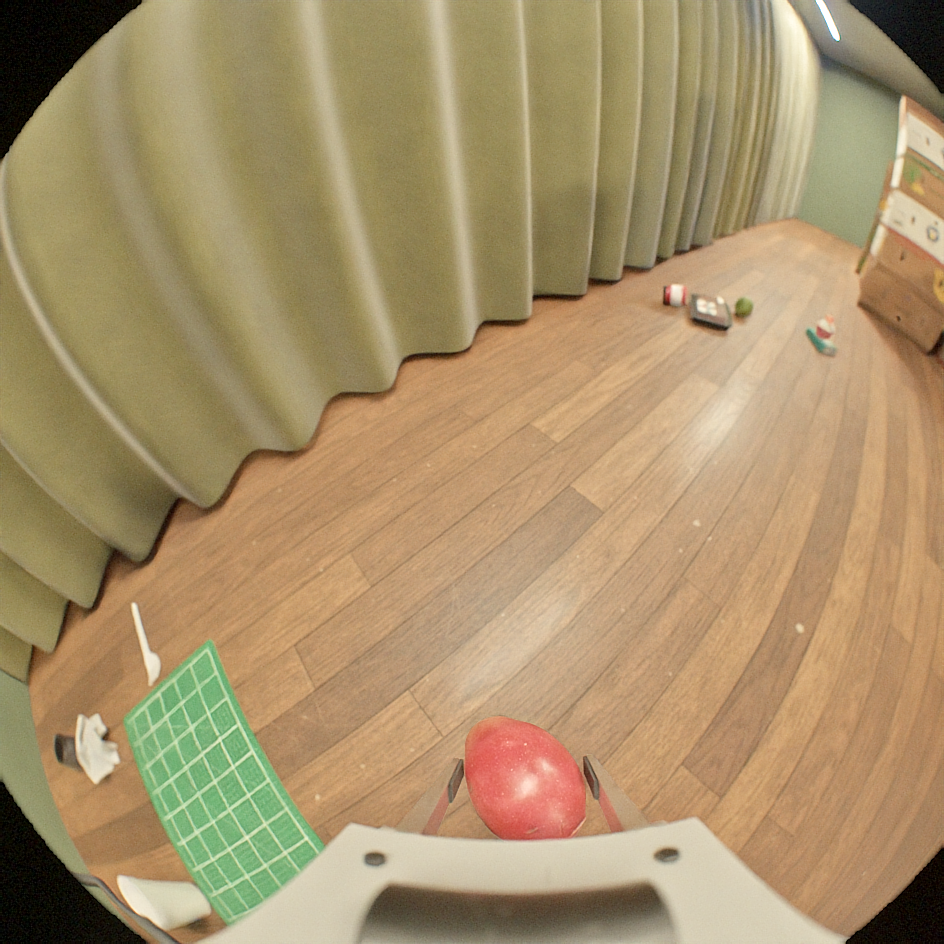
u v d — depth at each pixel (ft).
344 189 1.607
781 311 3.445
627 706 1.277
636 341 2.970
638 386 2.561
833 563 1.516
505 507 1.966
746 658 1.315
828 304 3.740
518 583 1.682
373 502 2.049
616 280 3.891
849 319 3.477
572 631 1.512
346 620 1.602
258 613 1.624
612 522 1.853
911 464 1.851
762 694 1.195
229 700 1.307
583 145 2.263
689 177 3.634
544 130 2.223
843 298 3.990
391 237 2.089
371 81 1.262
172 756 1.060
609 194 2.929
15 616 0.883
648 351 2.862
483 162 2.069
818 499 1.792
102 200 0.758
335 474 2.212
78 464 1.240
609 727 1.231
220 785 1.022
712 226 4.500
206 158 1.021
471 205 2.307
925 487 1.690
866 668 1.107
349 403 2.676
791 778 0.910
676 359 2.774
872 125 3.976
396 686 1.399
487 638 1.522
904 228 2.383
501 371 2.775
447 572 1.743
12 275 0.491
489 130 1.875
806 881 0.502
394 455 2.278
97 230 0.824
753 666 1.285
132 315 1.215
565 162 2.415
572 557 1.746
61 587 1.245
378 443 2.361
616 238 3.287
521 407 2.483
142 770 0.952
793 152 5.443
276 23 0.635
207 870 0.682
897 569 1.381
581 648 1.459
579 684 1.361
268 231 1.593
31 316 0.731
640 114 2.522
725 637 1.397
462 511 1.969
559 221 2.860
